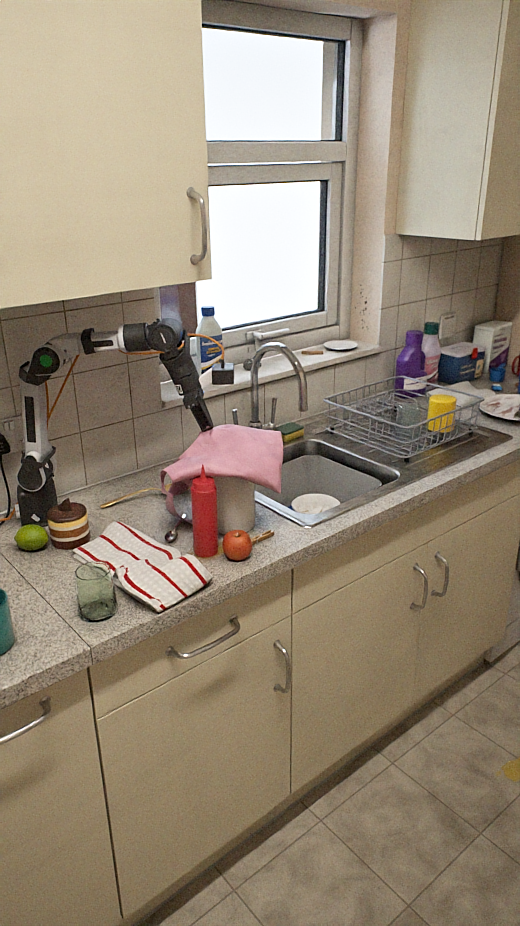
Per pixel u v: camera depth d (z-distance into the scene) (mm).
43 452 1570
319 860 1822
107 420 1781
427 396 2218
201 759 1541
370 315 2370
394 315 2383
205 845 1650
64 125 1186
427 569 1924
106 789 1379
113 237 1304
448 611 2080
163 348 1423
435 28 1975
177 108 1308
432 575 1952
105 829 1412
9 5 1081
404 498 1715
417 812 1949
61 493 1757
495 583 2227
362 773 2072
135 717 1368
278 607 1551
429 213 2148
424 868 1800
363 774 2069
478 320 2718
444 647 2136
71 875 1390
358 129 2197
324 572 1622
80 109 1195
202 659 1442
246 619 1493
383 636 1883
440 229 2133
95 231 1278
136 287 1367
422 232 2185
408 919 1683
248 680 1563
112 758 1362
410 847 1853
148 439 1881
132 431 1840
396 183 2202
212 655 1458
